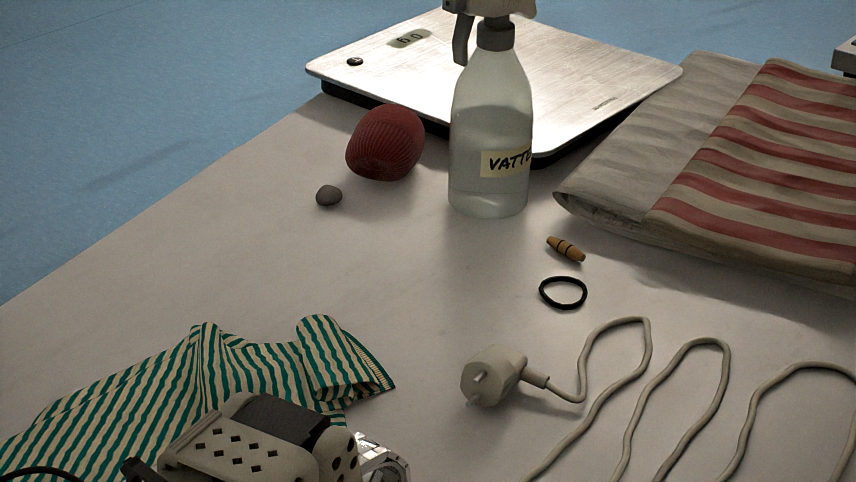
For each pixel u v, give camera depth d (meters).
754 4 4.127
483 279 1.098
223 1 4.062
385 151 1.213
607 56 1.437
